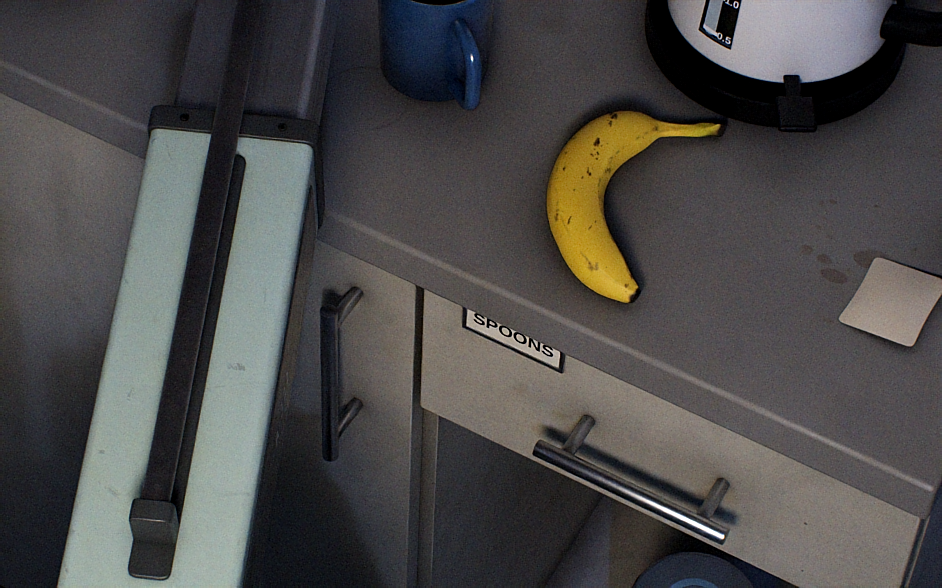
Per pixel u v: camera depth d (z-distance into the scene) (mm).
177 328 1324
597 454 1726
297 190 1400
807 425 1560
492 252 1637
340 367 1814
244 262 1376
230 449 1321
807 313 1615
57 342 1999
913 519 1598
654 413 1659
